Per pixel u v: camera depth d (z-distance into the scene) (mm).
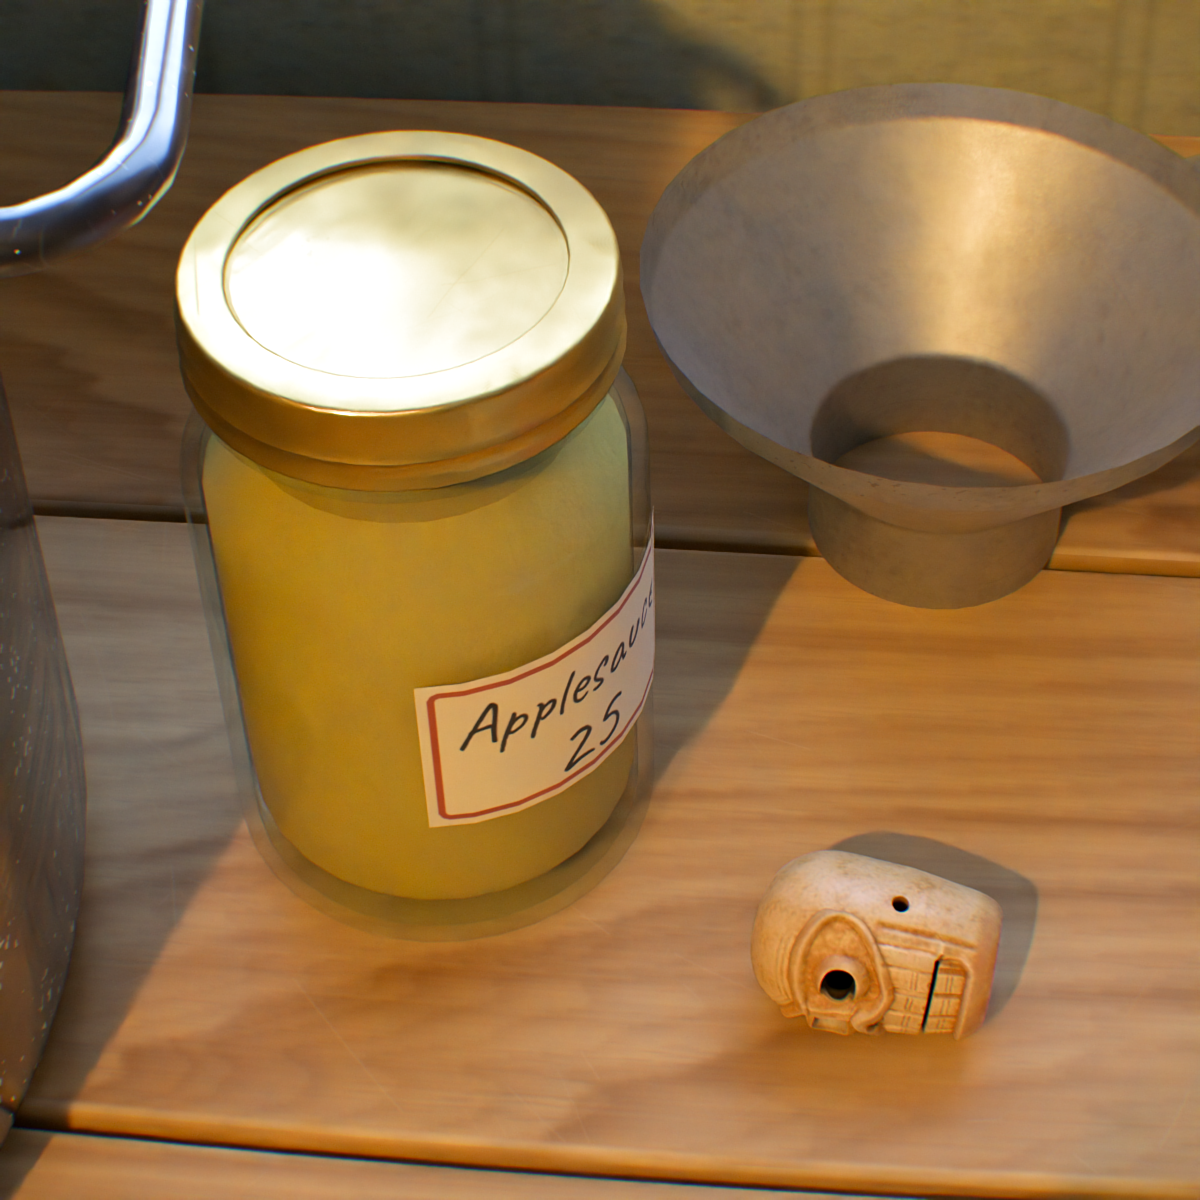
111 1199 456
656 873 502
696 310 533
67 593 555
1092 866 500
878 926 457
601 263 420
